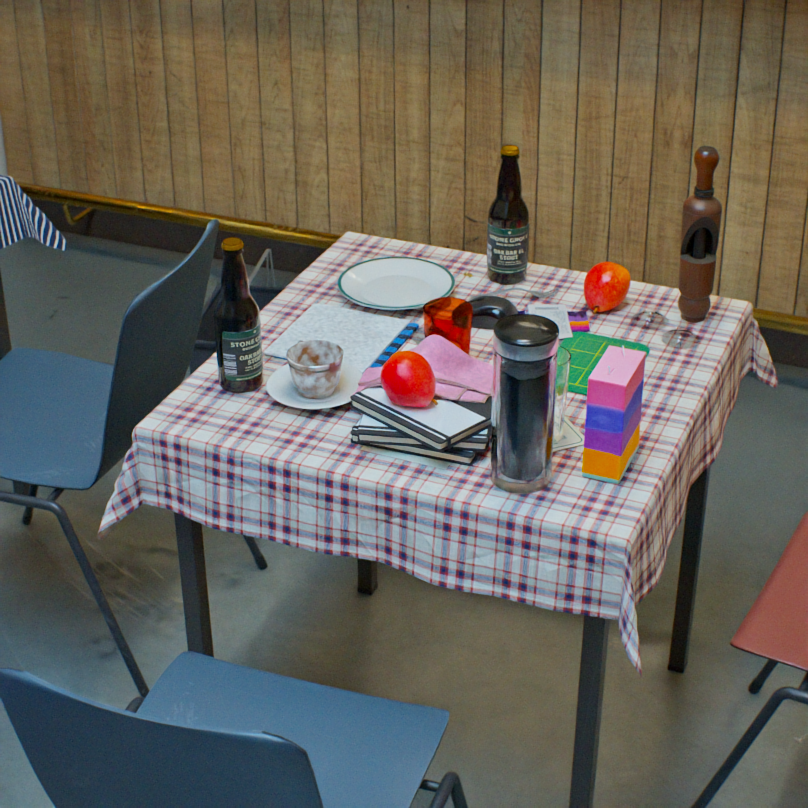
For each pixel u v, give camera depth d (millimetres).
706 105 3628
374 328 2451
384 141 4027
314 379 2238
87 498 3401
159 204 4415
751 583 3102
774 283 3769
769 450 3526
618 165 3793
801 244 3693
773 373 2632
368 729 2094
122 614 3050
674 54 3601
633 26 3609
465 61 3830
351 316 2487
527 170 3900
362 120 4024
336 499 2127
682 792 2605
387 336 2427
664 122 3691
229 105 4166
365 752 2057
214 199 4330
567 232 3936
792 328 3629
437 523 2071
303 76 4032
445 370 2305
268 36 4018
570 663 2904
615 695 2824
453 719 2778
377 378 2241
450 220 4058
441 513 2064
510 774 2654
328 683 2868
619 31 3634
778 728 2734
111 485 3444
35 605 3076
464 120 3907
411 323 2468
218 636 2989
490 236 2560
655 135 3716
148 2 4115
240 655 2940
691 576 2761
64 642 2976
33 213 3096
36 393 2889
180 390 2309
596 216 3882
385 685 2861
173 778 1685
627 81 3681
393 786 2004
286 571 3166
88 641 2978
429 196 4054
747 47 3520
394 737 2078
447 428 2111
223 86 4145
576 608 2041
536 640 2965
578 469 2111
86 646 2965
